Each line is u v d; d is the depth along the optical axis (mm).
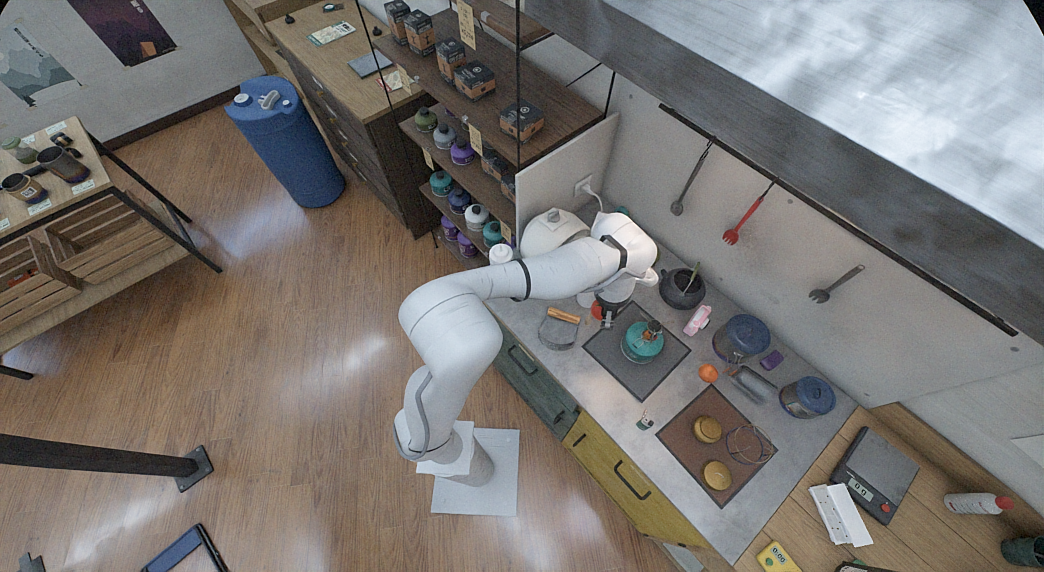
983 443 892
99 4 2237
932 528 945
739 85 402
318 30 1883
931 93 322
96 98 2500
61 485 1769
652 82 478
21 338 1862
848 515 892
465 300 423
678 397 1091
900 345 893
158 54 2545
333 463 1808
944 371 852
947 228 341
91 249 1869
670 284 1185
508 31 764
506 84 1191
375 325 2122
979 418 866
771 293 1088
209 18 2586
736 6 389
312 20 1922
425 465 1022
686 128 985
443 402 505
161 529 1690
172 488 1762
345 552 1650
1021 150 299
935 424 955
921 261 371
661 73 462
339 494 1750
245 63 2876
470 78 1109
